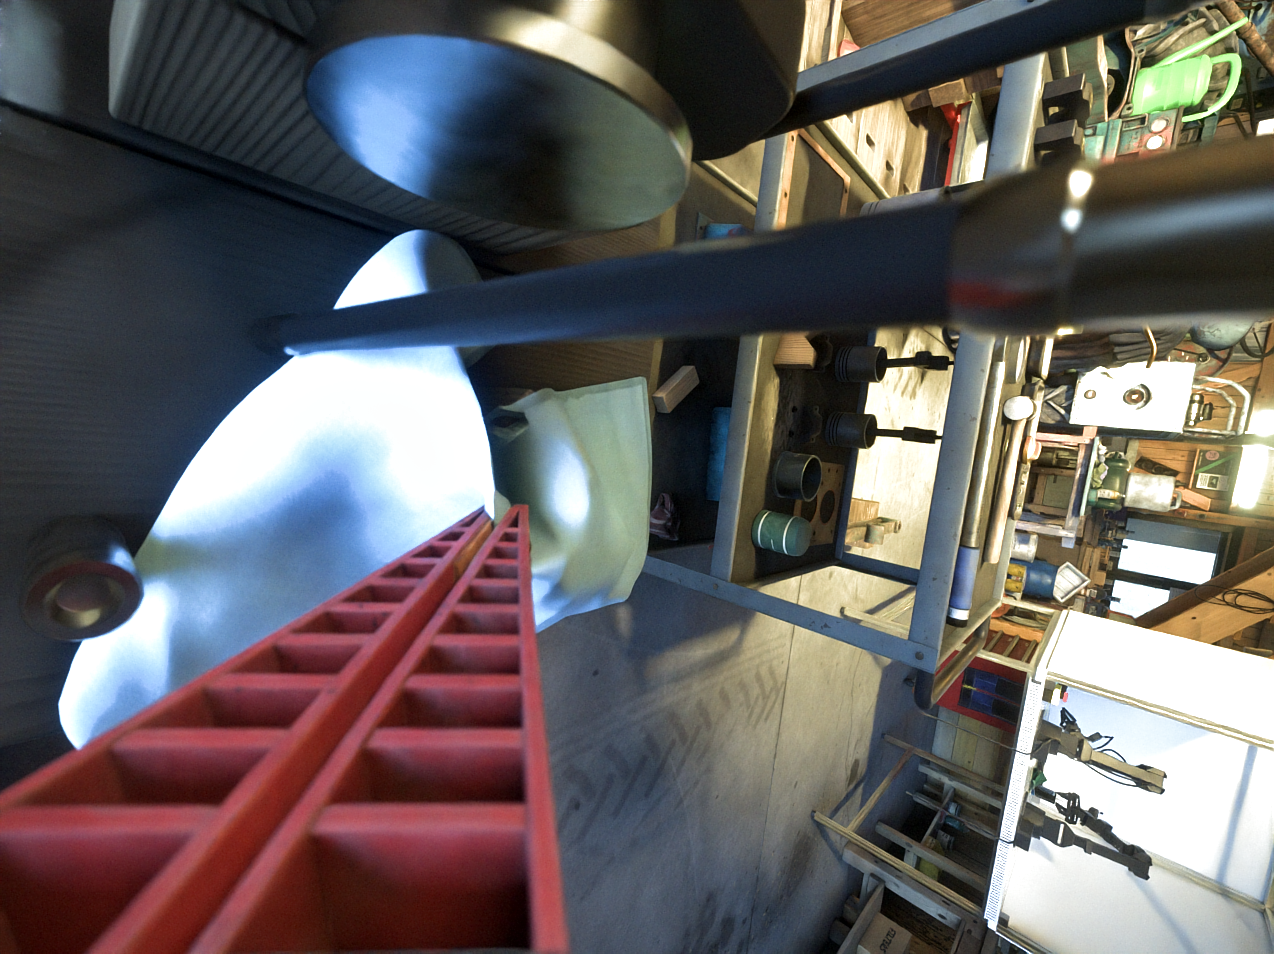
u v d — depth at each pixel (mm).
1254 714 1982
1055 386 4268
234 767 57
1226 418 6761
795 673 2509
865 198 1205
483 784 59
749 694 2193
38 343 125
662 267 52
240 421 140
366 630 88
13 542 127
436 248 171
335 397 140
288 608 160
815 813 2950
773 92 128
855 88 139
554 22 77
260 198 151
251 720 68
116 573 108
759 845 2503
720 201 1273
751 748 2283
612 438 265
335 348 121
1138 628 2889
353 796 55
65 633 104
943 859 3791
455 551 114
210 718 67
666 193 117
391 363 140
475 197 131
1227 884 2717
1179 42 2694
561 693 1398
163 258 139
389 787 59
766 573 1127
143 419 140
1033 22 113
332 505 155
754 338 945
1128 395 3624
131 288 135
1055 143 775
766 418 1030
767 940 2765
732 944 2447
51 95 121
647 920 1877
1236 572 5126
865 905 3394
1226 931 2490
